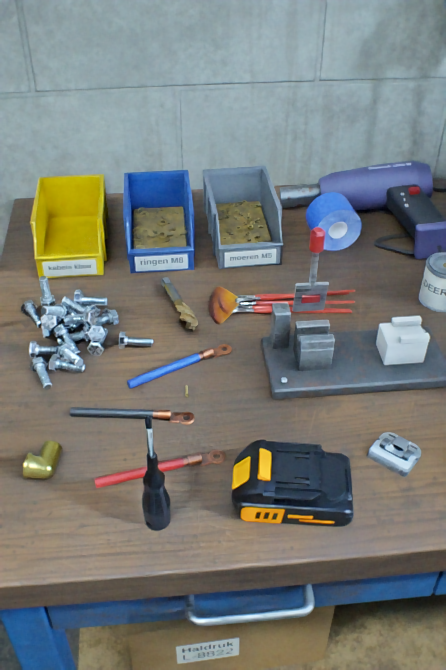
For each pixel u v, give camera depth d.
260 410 0.848
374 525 0.729
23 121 1.134
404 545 0.711
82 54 1.075
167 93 1.128
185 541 0.715
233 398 0.863
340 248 1.096
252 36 1.083
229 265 1.054
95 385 0.878
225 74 1.117
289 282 1.035
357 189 1.138
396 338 0.869
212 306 0.982
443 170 1.265
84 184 1.124
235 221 1.121
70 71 1.090
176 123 1.162
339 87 1.148
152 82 1.114
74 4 1.028
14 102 1.112
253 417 0.840
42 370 0.879
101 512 0.740
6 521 0.731
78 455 0.796
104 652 1.313
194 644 1.189
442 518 0.735
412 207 1.086
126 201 1.058
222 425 0.830
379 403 0.857
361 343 0.913
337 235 1.086
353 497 0.755
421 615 1.368
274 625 1.187
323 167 1.239
